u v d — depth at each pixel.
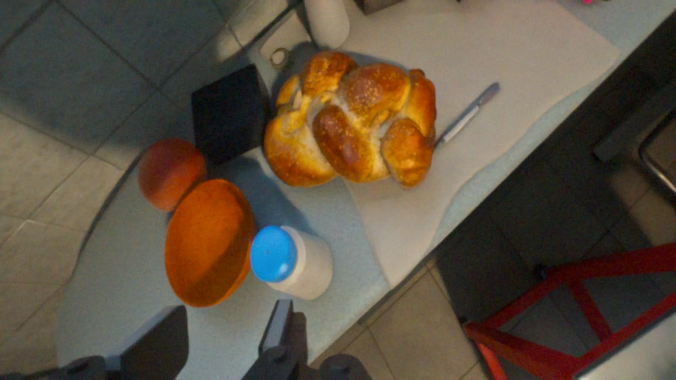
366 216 0.316
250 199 0.358
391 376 1.049
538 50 0.320
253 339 0.310
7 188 0.386
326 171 0.307
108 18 0.336
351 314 0.294
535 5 0.335
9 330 0.558
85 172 0.446
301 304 0.308
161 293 0.353
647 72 1.105
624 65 1.140
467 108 0.322
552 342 0.954
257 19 0.464
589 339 0.930
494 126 0.308
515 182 1.126
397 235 0.302
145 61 0.396
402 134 0.265
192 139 0.409
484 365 0.986
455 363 1.010
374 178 0.294
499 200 1.124
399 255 0.296
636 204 1.000
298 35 0.413
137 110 0.436
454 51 0.345
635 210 0.995
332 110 0.279
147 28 0.371
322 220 0.328
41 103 0.348
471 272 1.078
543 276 0.954
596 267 0.687
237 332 0.316
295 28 0.418
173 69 0.430
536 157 1.131
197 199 0.329
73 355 0.360
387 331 1.094
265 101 0.356
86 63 0.352
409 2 0.382
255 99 0.337
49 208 0.446
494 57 0.330
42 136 0.373
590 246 1.002
